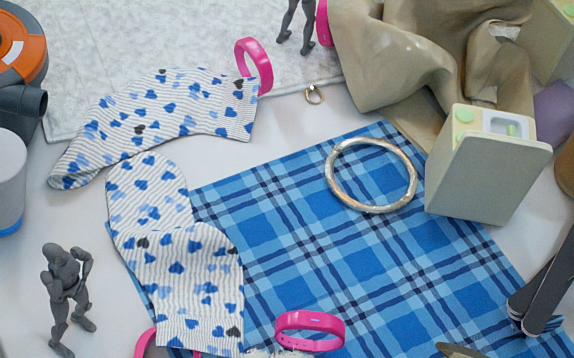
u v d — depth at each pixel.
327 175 0.917
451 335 0.836
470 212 0.899
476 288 0.869
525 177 0.845
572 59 1.011
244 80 0.972
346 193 0.916
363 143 0.950
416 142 0.965
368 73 0.945
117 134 0.915
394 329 0.832
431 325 0.840
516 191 0.863
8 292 0.809
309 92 0.988
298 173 0.923
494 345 0.836
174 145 0.926
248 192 0.902
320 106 0.981
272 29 1.035
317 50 1.024
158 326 0.784
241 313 0.819
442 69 0.934
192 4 1.042
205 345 0.785
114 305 0.814
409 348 0.823
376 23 0.926
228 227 0.875
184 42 1.006
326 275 0.857
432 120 0.983
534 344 0.841
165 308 0.810
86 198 0.876
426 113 0.990
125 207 0.869
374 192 0.921
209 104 0.953
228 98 0.961
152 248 0.826
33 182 0.880
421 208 0.916
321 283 0.851
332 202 0.907
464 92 0.996
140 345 0.777
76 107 0.934
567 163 0.928
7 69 0.796
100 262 0.837
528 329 0.820
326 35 0.993
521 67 0.989
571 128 0.983
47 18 1.002
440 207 0.898
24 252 0.834
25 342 0.784
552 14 0.986
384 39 0.926
